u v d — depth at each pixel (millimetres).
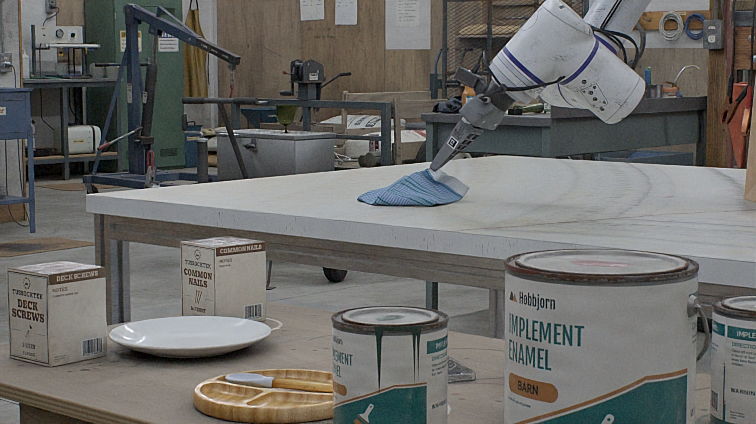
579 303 1109
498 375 1610
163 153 13455
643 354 1112
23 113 8686
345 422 1283
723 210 2340
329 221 2229
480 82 2465
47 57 13005
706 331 1163
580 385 1116
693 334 1150
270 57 13875
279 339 1815
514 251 2000
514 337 1159
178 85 13537
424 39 12529
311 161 7442
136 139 10896
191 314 1928
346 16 13129
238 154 6338
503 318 3574
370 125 12205
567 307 1114
